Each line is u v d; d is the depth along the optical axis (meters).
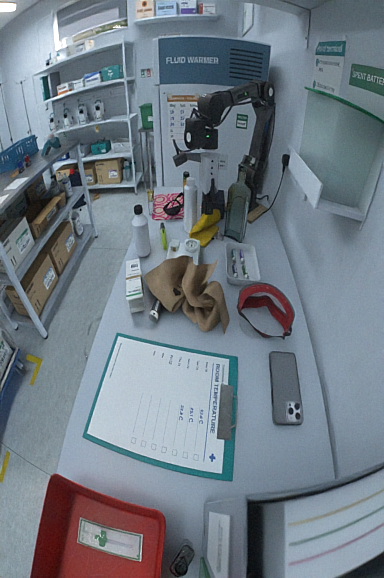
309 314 0.575
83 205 2.944
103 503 0.300
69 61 2.081
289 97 0.688
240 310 0.533
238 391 0.445
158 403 0.427
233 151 1.018
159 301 0.565
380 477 0.086
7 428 1.072
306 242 0.613
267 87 0.599
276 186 0.914
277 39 0.728
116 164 2.842
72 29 1.961
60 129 2.655
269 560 0.090
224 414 0.410
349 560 0.061
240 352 0.504
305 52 0.494
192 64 0.791
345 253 0.403
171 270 0.531
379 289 0.287
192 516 0.300
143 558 0.249
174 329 0.545
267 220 0.870
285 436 0.378
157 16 1.763
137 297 0.533
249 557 0.124
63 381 1.352
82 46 1.863
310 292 0.577
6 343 1.178
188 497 0.321
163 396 0.436
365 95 0.265
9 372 1.152
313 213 0.563
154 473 0.346
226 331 0.541
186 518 0.298
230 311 0.579
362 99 0.277
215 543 0.147
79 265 2.112
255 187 0.878
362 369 0.317
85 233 2.218
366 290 0.326
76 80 2.406
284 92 0.735
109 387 0.443
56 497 0.263
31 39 1.882
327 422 0.411
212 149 0.619
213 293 0.483
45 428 1.132
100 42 2.099
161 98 0.898
